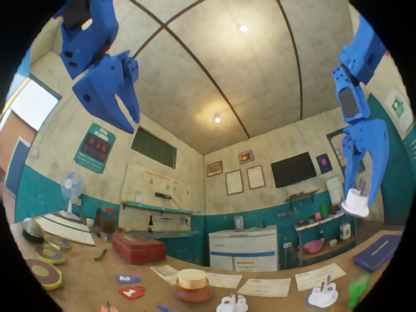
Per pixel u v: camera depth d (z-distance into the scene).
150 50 0.891
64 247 0.091
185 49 0.950
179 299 0.097
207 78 1.317
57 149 0.537
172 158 2.184
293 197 1.381
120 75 0.071
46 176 0.378
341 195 0.863
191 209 2.067
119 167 1.206
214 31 0.775
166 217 1.508
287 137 1.958
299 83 1.217
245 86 1.411
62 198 0.500
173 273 0.218
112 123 0.099
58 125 0.547
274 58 0.984
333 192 1.005
